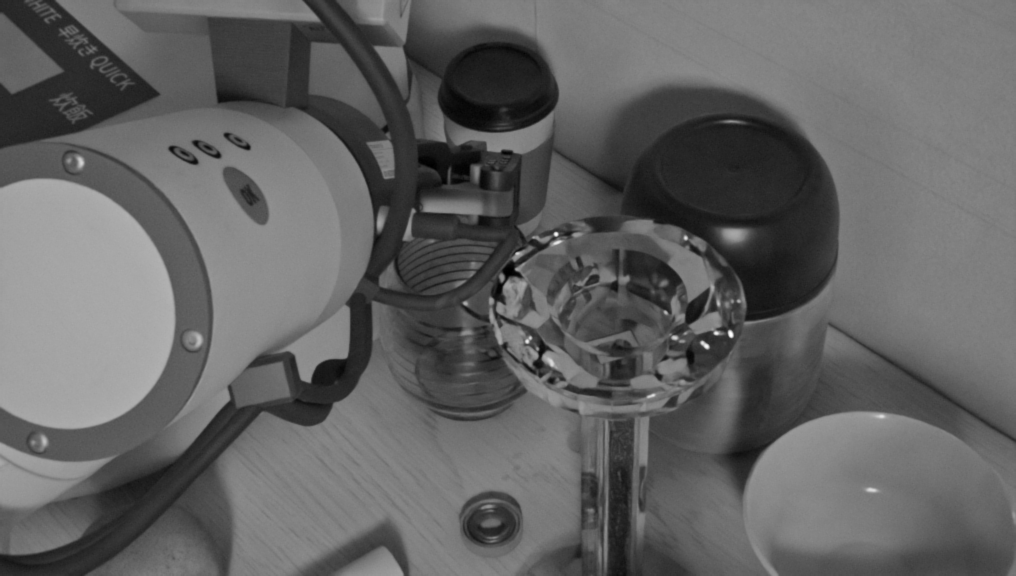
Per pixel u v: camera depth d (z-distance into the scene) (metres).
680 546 0.747
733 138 0.715
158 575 0.674
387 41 0.488
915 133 0.730
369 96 0.717
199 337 0.368
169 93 0.690
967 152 0.712
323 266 0.449
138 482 0.788
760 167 0.700
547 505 0.768
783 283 0.686
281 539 0.759
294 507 0.773
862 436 0.725
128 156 0.372
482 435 0.801
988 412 0.795
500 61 0.851
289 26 0.480
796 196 0.681
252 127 0.448
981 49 0.675
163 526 0.685
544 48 0.919
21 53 0.713
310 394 0.435
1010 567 0.657
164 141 0.397
